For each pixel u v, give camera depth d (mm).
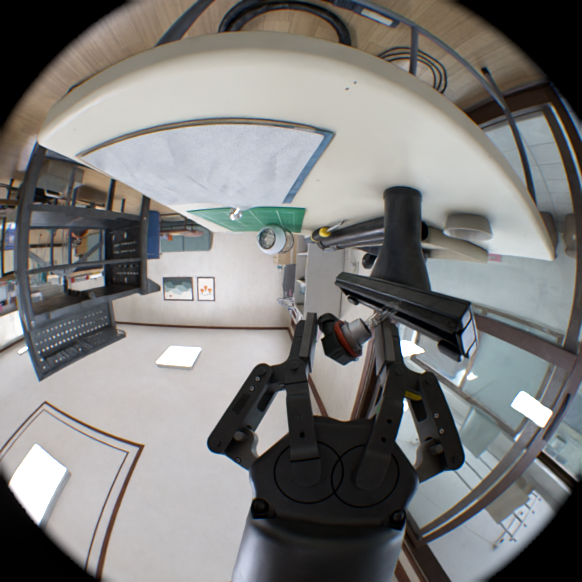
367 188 186
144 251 759
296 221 412
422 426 78
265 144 109
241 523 679
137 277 817
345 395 1479
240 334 4031
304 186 204
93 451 732
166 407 1676
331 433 77
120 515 358
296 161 135
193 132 83
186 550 351
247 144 108
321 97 63
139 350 2742
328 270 1581
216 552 409
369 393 1196
